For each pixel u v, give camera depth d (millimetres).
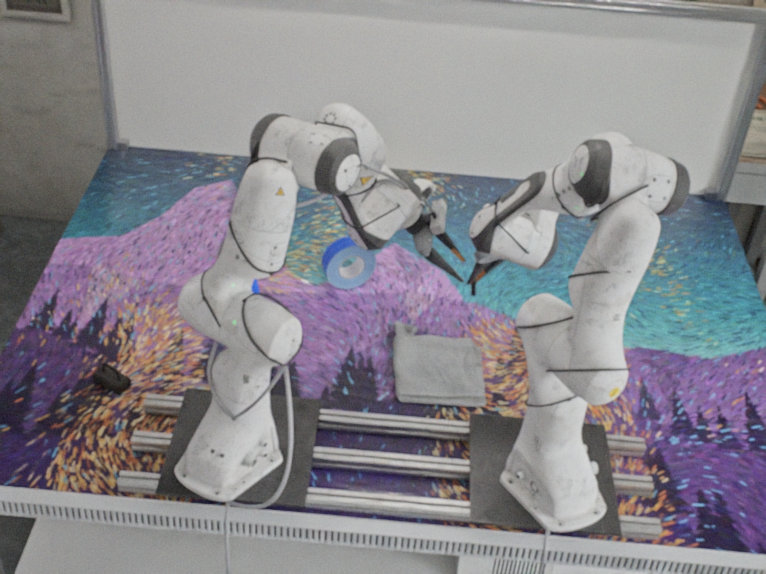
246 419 1998
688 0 3302
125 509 2018
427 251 2337
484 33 2778
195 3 2780
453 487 2106
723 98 2848
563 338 1853
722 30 2729
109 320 2448
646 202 1780
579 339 1814
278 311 1859
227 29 2820
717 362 2456
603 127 2927
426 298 2583
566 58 2807
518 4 2723
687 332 2538
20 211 4078
